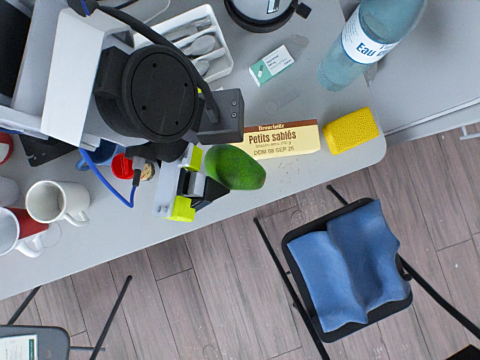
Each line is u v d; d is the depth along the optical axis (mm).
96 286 1296
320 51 614
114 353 1288
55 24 153
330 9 618
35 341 835
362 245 860
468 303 1321
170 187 267
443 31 775
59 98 145
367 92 613
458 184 1339
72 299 1293
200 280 1305
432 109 891
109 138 186
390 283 818
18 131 446
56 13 152
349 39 443
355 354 1305
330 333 856
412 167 1338
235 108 227
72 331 1288
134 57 146
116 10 170
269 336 1301
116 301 1170
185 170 291
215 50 575
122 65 146
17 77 164
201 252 1309
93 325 1290
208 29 577
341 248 852
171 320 1297
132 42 190
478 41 696
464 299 1321
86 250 592
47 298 1291
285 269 1313
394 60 988
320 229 866
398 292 815
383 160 1337
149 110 158
